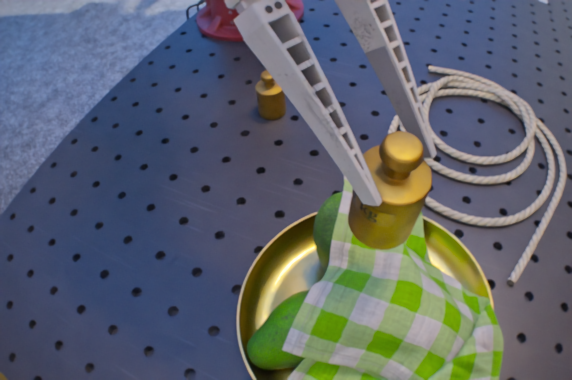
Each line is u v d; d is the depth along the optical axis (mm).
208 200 510
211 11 764
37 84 1993
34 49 2268
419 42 701
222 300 429
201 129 587
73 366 382
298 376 349
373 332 328
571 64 668
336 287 347
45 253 472
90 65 2035
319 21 755
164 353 393
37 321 414
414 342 322
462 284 416
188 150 563
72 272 454
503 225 458
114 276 450
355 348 337
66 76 1999
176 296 433
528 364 356
